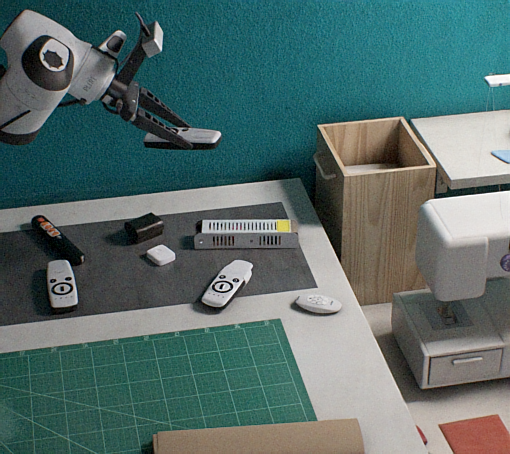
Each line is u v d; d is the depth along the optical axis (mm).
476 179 2217
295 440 1696
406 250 2278
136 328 1959
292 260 2123
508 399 2091
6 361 1883
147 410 1783
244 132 2354
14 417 1770
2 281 2073
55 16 2151
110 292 2044
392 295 2329
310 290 2047
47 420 1765
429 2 2285
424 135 2353
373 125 2347
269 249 2154
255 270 2098
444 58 2356
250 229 2147
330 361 1883
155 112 2053
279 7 2229
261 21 2236
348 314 1988
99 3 2154
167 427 1751
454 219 2026
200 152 2358
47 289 2023
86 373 1857
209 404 1794
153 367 1868
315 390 1824
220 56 2257
